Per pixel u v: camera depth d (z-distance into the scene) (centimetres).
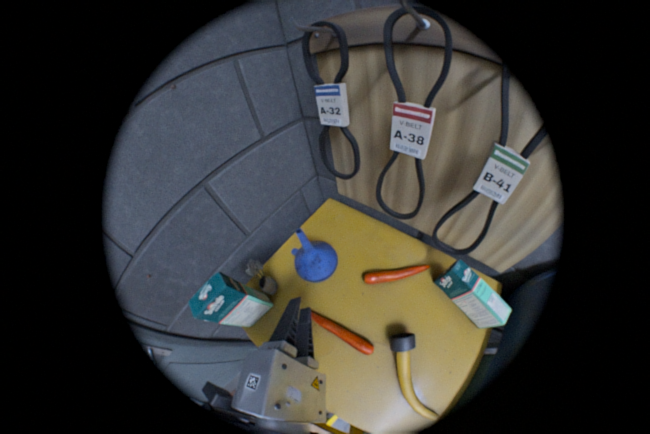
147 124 11.6
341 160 39.7
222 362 46.8
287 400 8.0
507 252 21.9
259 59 20.7
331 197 57.8
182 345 26.6
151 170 15.4
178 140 17.7
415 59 13.8
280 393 8.2
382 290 32.7
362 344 24.0
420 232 40.8
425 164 25.7
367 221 45.4
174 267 24.2
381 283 33.8
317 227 46.5
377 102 23.0
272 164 37.5
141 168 13.6
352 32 14.1
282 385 9.0
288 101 31.8
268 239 47.6
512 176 11.5
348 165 39.5
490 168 13.5
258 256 46.7
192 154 21.0
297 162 44.0
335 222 46.7
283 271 38.9
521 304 16.8
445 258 34.3
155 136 13.8
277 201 44.3
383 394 18.1
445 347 21.5
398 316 28.4
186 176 21.7
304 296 34.2
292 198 49.0
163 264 21.7
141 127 10.8
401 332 26.1
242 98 23.4
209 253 31.7
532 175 11.6
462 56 9.4
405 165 28.9
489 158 12.9
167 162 17.5
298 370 11.9
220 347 42.2
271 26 16.8
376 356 23.8
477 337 20.2
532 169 11.2
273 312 32.2
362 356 24.3
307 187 52.4
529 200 13.8
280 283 36.9
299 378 11.2
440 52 10.9
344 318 30.0
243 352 59.4
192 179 22.9
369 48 15.9
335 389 20.2
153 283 19.7
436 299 28.8
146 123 11.3
